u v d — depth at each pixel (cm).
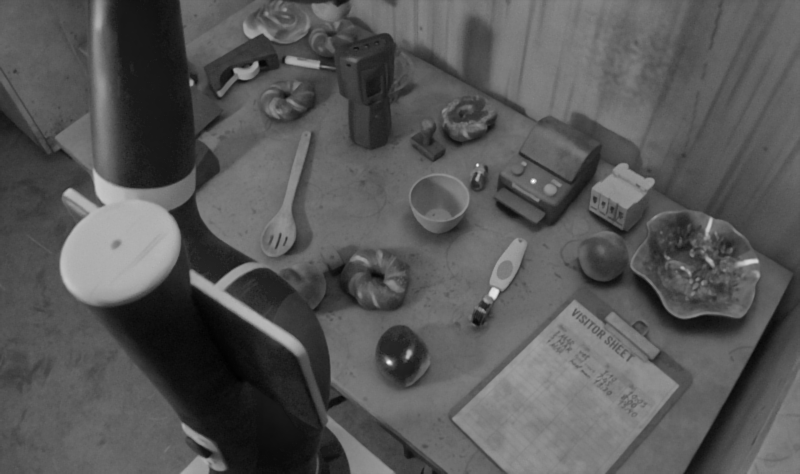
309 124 128.5
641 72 102.9
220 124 129.3
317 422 54.3
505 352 100.3
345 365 99.8
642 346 98.6
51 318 190.6
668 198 116.3
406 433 93.6
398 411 95.5
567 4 104.0
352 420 171.7
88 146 127.3
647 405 94.2
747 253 103.6
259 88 134.9
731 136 98.7
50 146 215.6
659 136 109.1
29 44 189.3
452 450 92.0
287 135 127.0
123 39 54.4
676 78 98.9
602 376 97.1
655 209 115.0
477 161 122.1
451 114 124.7
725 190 106.5
